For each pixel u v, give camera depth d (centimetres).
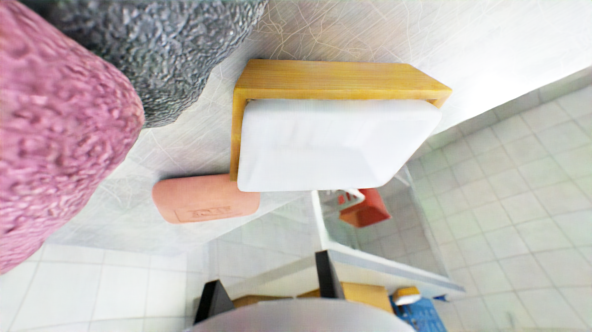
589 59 24.4
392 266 123.5
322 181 24.1
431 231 206.7
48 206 9.0
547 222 182.7
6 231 9.1
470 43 21.1
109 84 8.6
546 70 24.5
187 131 24.2
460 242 202.7
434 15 18.9
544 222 183.3
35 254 94.2
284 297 124.5
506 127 209.1
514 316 177.8
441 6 18.5
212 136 25.1
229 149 26.9
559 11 20.4
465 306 191.2
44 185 8.3
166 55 11.3
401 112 18.0
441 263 196.5
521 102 198.3
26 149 7.7
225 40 11.6
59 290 94.6
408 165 239.3
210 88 21.0
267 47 18.9
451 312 194.2
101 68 8.6
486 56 22.3
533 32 21.3
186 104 13.9
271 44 18.8
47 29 8.0
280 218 189.1
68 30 9.3
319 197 218.6
